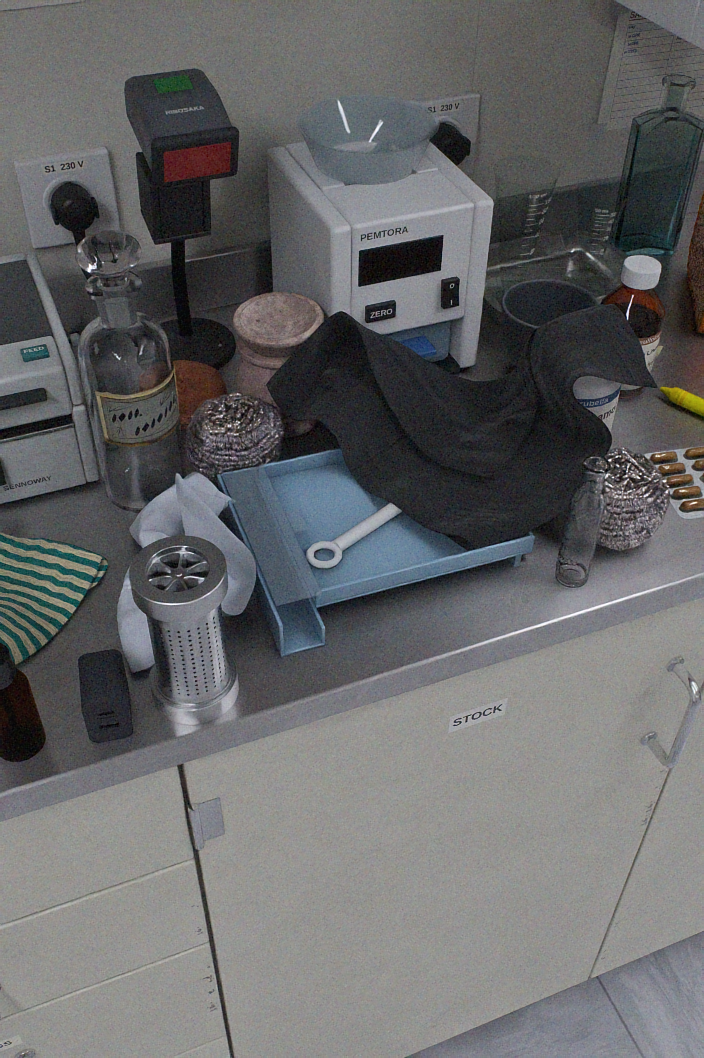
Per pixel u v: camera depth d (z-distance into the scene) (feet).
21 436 2.704
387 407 2.892
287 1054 3.833
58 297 3.333
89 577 2.617
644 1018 4.829
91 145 3.133
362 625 2.545
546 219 3.857
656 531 2.794
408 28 3.264
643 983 4.945
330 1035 3.869
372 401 2.878
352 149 3.174
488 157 3.676
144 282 3.411
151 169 2.632
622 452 2.739
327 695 2.403
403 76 3.361
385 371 2.913
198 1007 3.297
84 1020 3.068
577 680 2.856
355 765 2.713
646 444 3.060
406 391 2.927
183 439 3.059
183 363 3.193
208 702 2.306
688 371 3.329
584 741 3.105
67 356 2.660
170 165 2.587
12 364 2.632
